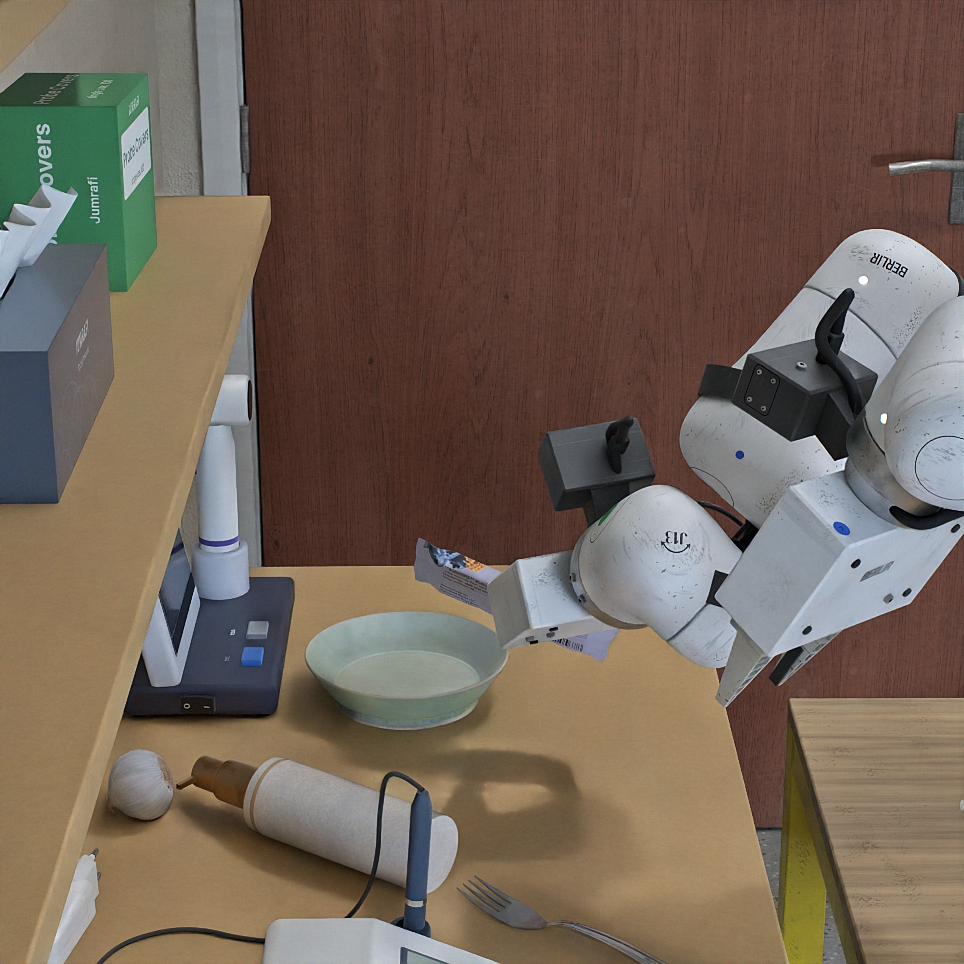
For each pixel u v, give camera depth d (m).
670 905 1.521
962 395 1.119
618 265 3.108
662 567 1.416
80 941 1.482
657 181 3.068
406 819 1.520
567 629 1.561
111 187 1.572
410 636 1.867
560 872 1.561
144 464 1.274
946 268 1.470
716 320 3.137
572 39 2.999
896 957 1.552
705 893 1.536
